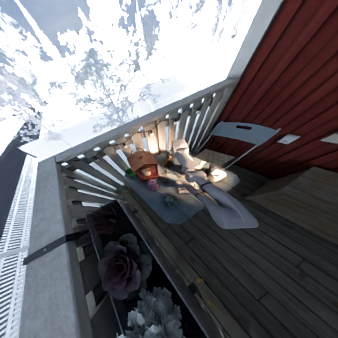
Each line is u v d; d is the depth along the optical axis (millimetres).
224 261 848
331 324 592
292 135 798
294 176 854
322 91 593
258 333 623
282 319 634
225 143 1295
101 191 872
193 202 591
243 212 219
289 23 536
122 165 967
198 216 1106
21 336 182
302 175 760
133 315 161
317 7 469
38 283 227
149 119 673
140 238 329
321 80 581
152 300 203
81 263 279
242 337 627
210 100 843
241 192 1168
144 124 684
